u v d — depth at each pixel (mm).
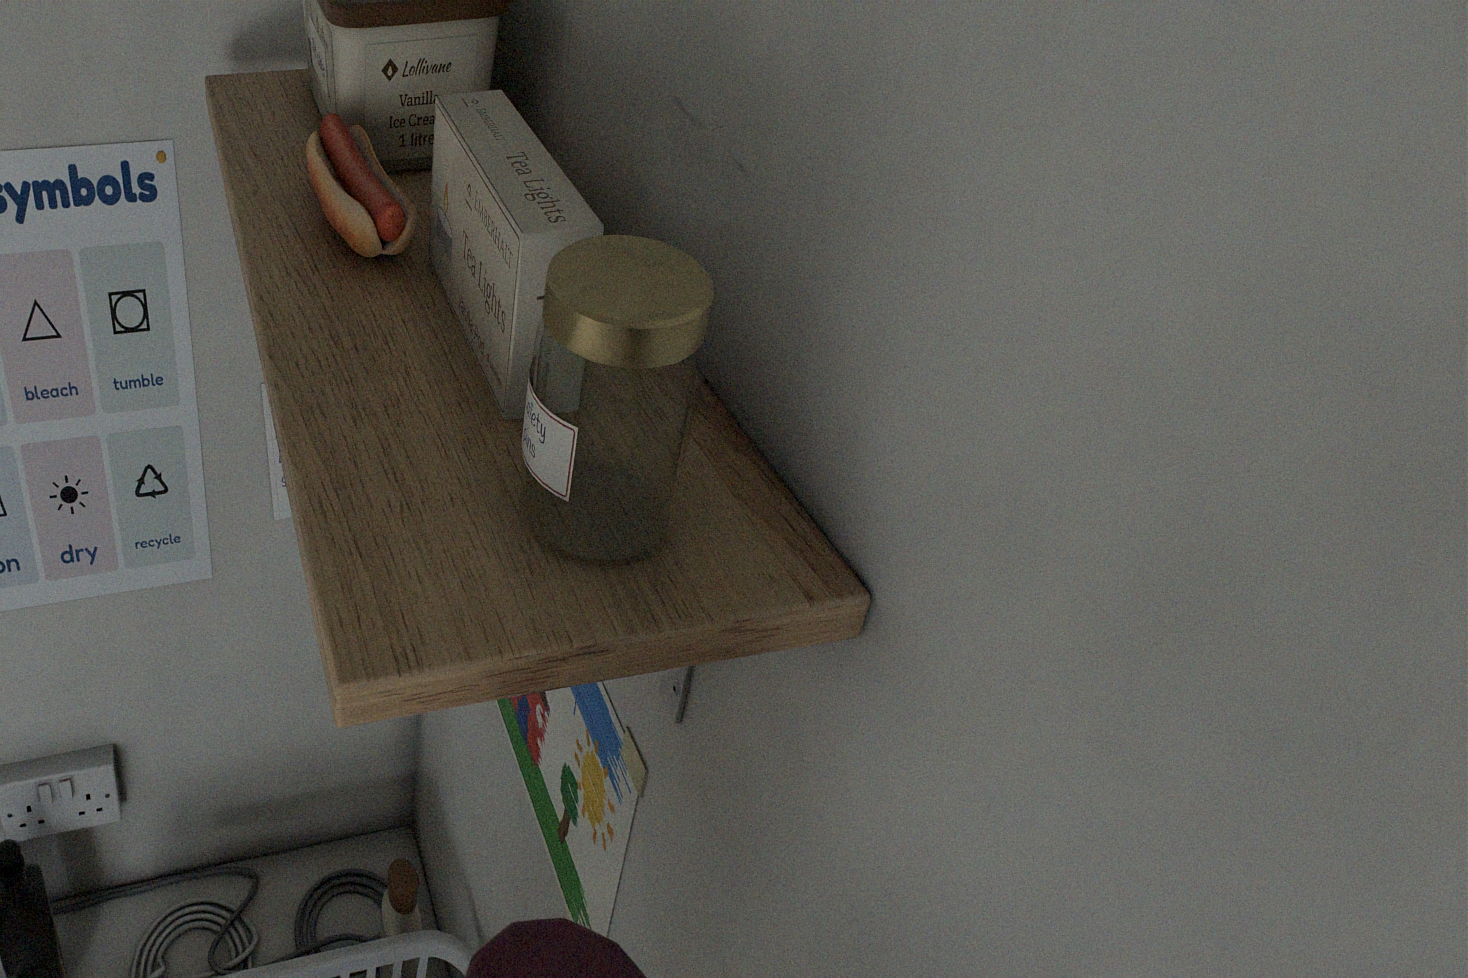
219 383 1086
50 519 1124
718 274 539
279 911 1410
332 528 470
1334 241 285
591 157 679
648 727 673
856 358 439
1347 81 283
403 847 1480
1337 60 285
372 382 555
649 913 703
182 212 988
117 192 965
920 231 399
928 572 410
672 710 628
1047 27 345
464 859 1215
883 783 450
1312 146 288
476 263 553
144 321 1033
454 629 425
